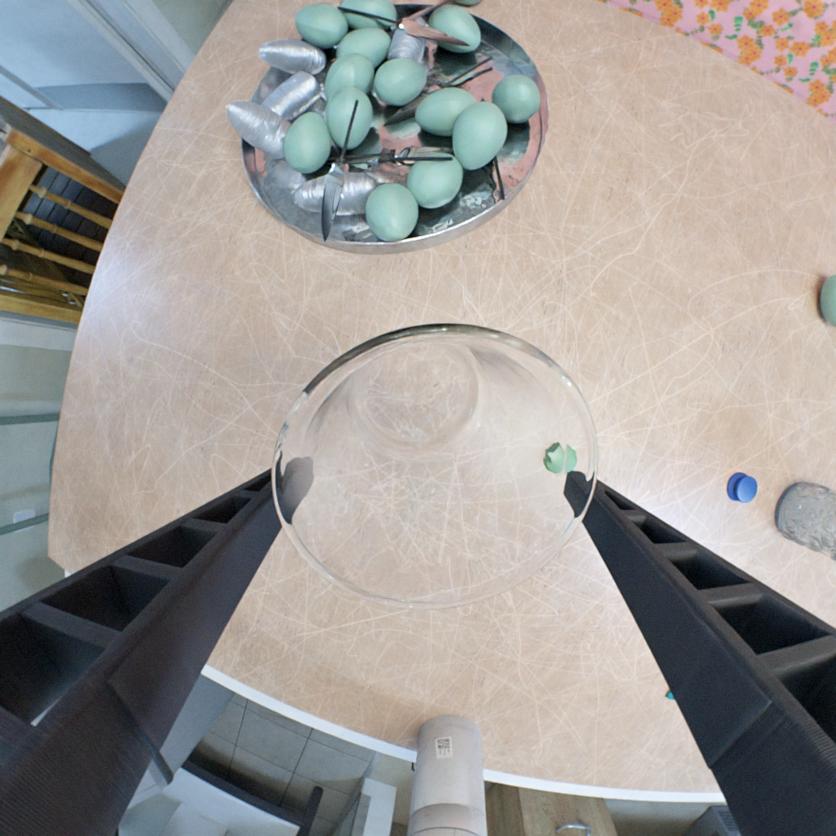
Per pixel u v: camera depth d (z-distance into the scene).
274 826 1.024
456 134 0.345
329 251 0.425
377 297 0.423
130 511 0.463
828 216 0.366
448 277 0.416
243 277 0.434
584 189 0.398
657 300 0.398
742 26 0.308
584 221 0.401
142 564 0.052
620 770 0.425
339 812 1.251
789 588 0.395
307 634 0.448
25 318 0.816
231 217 0.433
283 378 0.435
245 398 0.440
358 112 0.361
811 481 0.387
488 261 0.412
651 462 0.407
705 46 0.368
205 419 0.446
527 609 0.425
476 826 0.275
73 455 0.469
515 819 0.906
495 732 0.436
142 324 0.449
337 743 1.225
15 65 0.815
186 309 0.442
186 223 0.438
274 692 0.458
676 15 0.345
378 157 0.373
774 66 0.335
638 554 0.067
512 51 0.376
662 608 0.056
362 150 0.413
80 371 0.462
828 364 0.378
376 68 0.407
